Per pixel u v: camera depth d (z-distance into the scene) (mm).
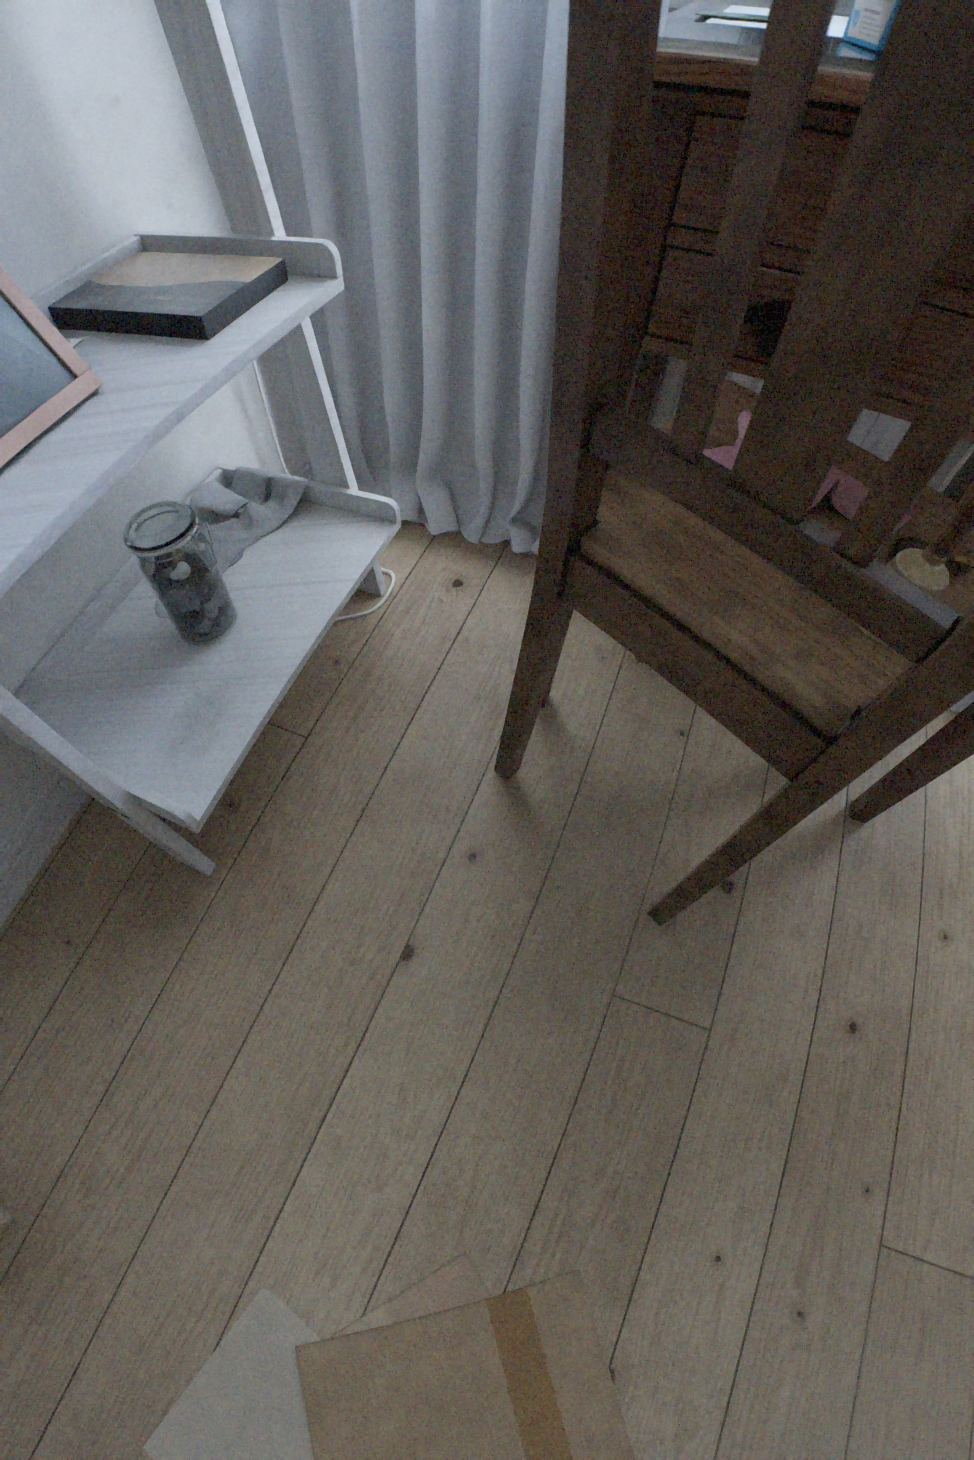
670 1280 567
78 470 413
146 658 756
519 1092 674
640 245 364
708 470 348
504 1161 637
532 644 628
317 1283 578
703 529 493
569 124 239
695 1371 523
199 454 853
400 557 1094
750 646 431
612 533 491
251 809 862
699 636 460
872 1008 695
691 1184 614
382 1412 511
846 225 202
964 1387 496
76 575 729
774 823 496
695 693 494
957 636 273
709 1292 559
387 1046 705
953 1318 527
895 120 167
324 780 881
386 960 756
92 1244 594
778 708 429
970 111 152
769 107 190
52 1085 679
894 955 726
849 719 417
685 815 838
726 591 458
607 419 376
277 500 887
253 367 832
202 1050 703
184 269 548
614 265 293
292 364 693
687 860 806
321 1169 637
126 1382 528
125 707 720
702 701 493
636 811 844
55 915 788
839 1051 673
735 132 291
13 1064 691
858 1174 605
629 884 794
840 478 528
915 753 690
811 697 408
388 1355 537
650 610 476
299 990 739
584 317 318
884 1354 517
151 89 534
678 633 466
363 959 758
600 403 380
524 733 771
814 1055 674
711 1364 525
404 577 1069
